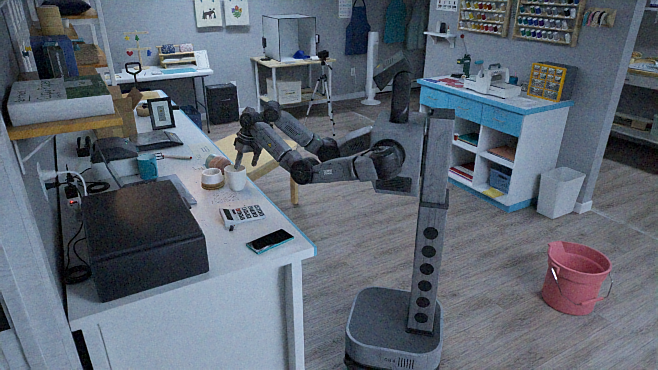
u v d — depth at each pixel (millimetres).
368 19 6562
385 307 2218
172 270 1324
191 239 1320
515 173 3478
